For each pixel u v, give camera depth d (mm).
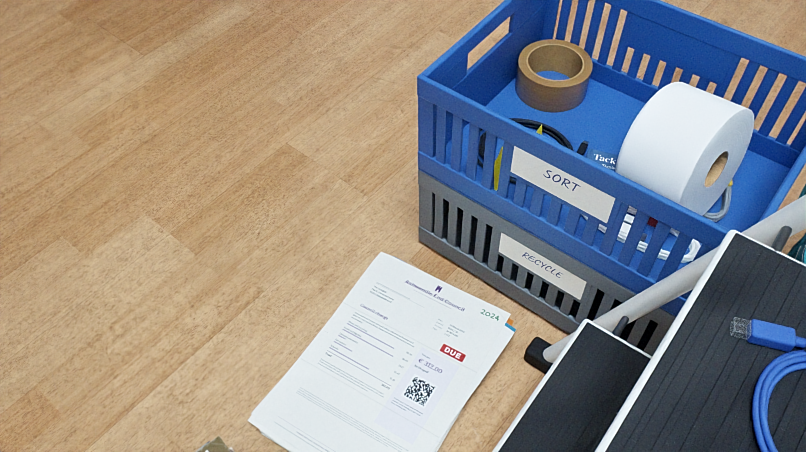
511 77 1020
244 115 1248
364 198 1126
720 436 431
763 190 893
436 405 872
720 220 865
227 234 1089
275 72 1317
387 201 1121
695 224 678
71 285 1038
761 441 421
